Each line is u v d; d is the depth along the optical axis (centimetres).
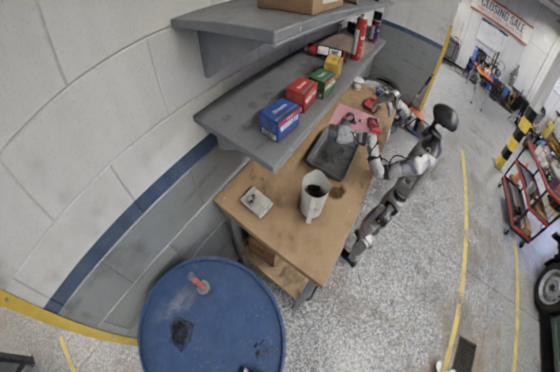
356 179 99.6
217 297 67.5
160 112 52.3
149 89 46.3
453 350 103.0
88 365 88.6
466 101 370.7
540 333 74.4
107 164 43.2
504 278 128.3
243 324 62.4
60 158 30.6
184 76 54.0
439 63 232.1
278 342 59.0
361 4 60.5
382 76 298.5
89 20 25.2
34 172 24.9
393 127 259.2
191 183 76.2
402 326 125.1
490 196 198.2
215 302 66.4
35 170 25.1
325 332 128.3
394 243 169.1
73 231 38.2
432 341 112.8
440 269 149.6
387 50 278.0
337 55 87.2
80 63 27.8
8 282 19.3
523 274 122.9
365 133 90.4
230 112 62.9
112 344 106.6
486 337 99.1
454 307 125.8
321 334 127.5
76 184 36.4
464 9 412.6
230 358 55.1
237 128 58.1
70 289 39.2
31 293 25.8
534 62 292.0
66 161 32.3
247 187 95.8
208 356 54.8
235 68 70.3
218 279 71.6
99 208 44.6
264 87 72.6
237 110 63.6
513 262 136.0
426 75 257.2
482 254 151.3
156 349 53.5
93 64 30.6
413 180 87.4
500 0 292.3
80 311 43.6
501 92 386.5
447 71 484.4
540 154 117.7
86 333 46.3
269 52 82.2
